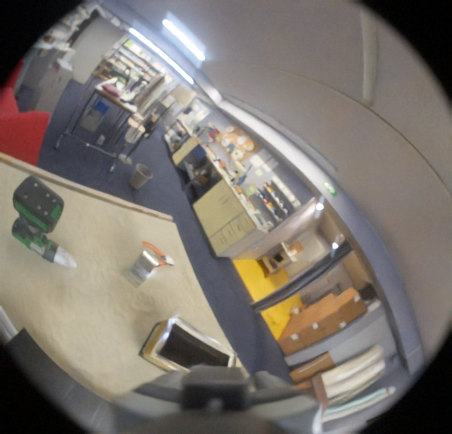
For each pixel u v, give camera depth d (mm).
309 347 1822
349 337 1463
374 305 1473
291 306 4059
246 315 2172
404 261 922
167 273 587
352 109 729
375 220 1386
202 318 551
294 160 2447
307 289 5720
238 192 2777
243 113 3334
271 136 2787
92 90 2396
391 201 897
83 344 172
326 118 1153
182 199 3119
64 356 109
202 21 839
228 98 3621
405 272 926
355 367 986
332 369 1344
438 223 329
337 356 1457
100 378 135
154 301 448
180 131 4579
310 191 2588
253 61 1229
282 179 2910
